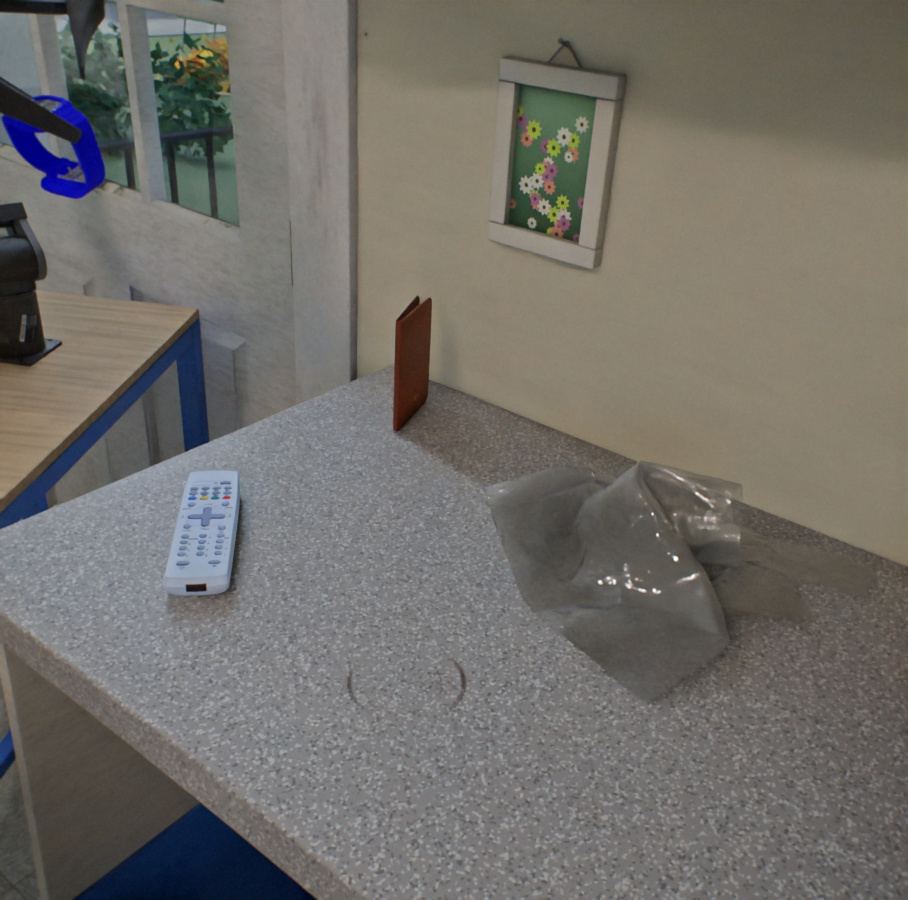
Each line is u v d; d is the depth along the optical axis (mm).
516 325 1192
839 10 862
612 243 1070
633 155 1021
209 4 1342
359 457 1118
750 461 1058
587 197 1049
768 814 710
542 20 1034
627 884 652
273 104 1321
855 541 1017
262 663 813
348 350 1372
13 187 1802
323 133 1257
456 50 1112
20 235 1293
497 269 1180
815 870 673
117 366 1326
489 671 818
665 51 964
